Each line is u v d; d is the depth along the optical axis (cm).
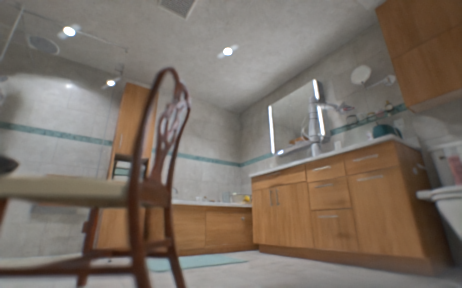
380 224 144.7
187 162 326.6
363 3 206.5
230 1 204.8
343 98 242.7
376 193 150.2
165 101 334.8
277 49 262.9
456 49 154.7
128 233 72.9
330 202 176.9
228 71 301.0
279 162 306.2
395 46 189.1
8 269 65.6
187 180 318.5
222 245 235.5
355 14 218.0
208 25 230.0
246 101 375.5
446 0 164.5
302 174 205.0
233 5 208.7
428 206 150.9
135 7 209.3
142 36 242.4
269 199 234.4
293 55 272.4
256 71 301.3
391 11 197.3
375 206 149.2
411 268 133.4
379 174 150.8
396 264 139.9
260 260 189.9
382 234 142.6
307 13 217.0
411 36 180.2
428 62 167.2
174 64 286.4
